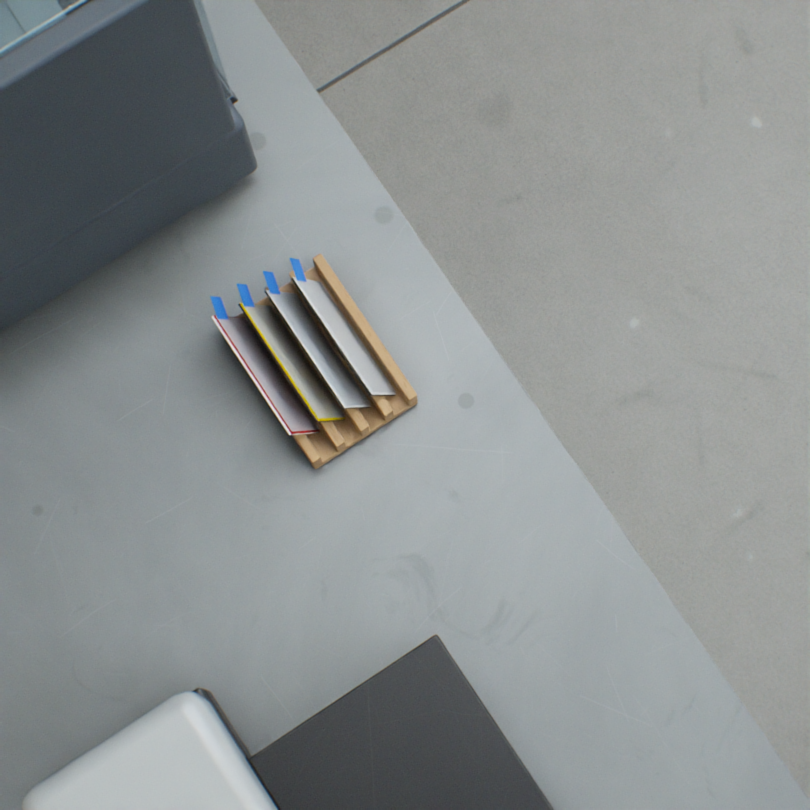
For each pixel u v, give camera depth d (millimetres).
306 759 900
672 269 1922
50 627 946
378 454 966
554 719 933
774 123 1958
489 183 1946
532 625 944
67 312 985
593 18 1988
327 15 1992
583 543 954
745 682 1822
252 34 1021
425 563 952
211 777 855
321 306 952
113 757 857
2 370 978
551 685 937
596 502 958
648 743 930
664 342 1904
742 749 928
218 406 972
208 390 974
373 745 902
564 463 963
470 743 901
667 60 1976
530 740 931
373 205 997
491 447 966
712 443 1878
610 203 1939
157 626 946
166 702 868
